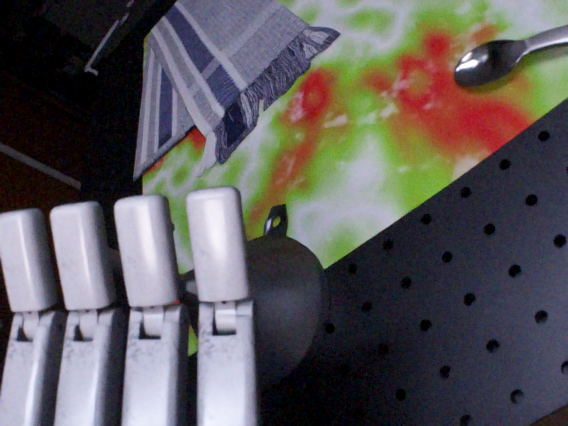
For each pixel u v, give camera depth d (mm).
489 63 232
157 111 499
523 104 212
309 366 239
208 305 117
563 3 213
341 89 311
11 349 110
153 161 453
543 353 163
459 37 257
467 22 257
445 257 217
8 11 3448
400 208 240
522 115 210
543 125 201
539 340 167
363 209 257
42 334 113
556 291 170
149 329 114
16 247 112
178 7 604
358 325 229
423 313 208
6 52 3739
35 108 1591
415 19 289
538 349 165
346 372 231
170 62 525
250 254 252
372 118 280
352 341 228
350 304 238
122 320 122
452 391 183
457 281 203
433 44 269
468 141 227
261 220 311
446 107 245
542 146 198
